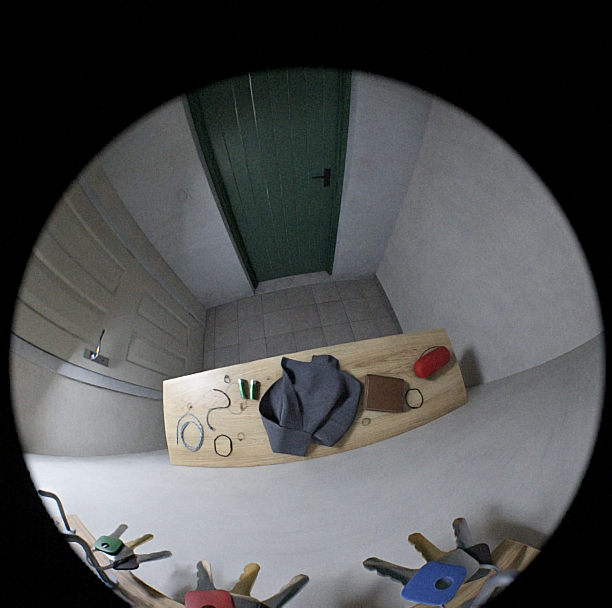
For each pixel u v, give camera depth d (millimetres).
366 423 402
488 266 397
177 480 244
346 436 395
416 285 1010
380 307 1508
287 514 146
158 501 136
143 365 677
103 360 385
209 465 372
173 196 435
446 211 465
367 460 282
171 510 123
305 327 1455
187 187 429
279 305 1526
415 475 162
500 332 442
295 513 147
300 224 1053
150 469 284
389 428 396
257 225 983
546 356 191
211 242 878
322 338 1423
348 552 72
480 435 166
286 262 1430
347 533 97
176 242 749
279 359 453
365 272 1515
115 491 104
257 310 1518
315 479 248
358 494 166
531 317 246
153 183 277
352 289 1569
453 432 242
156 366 786
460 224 433
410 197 643
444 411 399
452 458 155
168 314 940
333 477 242
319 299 1536
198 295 1328
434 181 390
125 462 286
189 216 619
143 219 449
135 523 63
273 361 452
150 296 742
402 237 942
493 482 65
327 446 389
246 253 1209
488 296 463
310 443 392
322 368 428
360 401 418
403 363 443
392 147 324
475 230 367
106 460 237
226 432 400
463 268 559
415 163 391
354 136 299
